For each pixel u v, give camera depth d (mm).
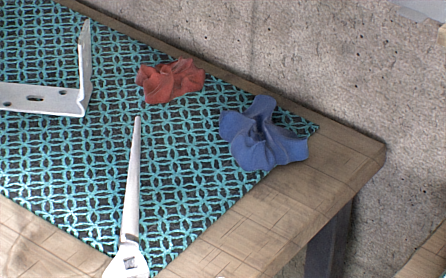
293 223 1513
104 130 1639
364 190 1738
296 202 1544
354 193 1609
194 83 1702
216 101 1695
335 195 1559
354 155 1620
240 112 1677
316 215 1530
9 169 1570
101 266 1445
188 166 1585
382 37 1572
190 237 1481
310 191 1561
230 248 1475
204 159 1597
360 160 1613
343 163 1607
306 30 1649
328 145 1635
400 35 1552
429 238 1499
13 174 1563
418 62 1557
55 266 1443
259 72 1748
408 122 1620
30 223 1499
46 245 1470
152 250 1462
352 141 1643
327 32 1627
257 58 1736
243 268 1449
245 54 1747
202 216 1511
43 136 1625
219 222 1511
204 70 1710
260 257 1465
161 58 1774
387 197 1716
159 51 1787
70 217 1503
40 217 1508
